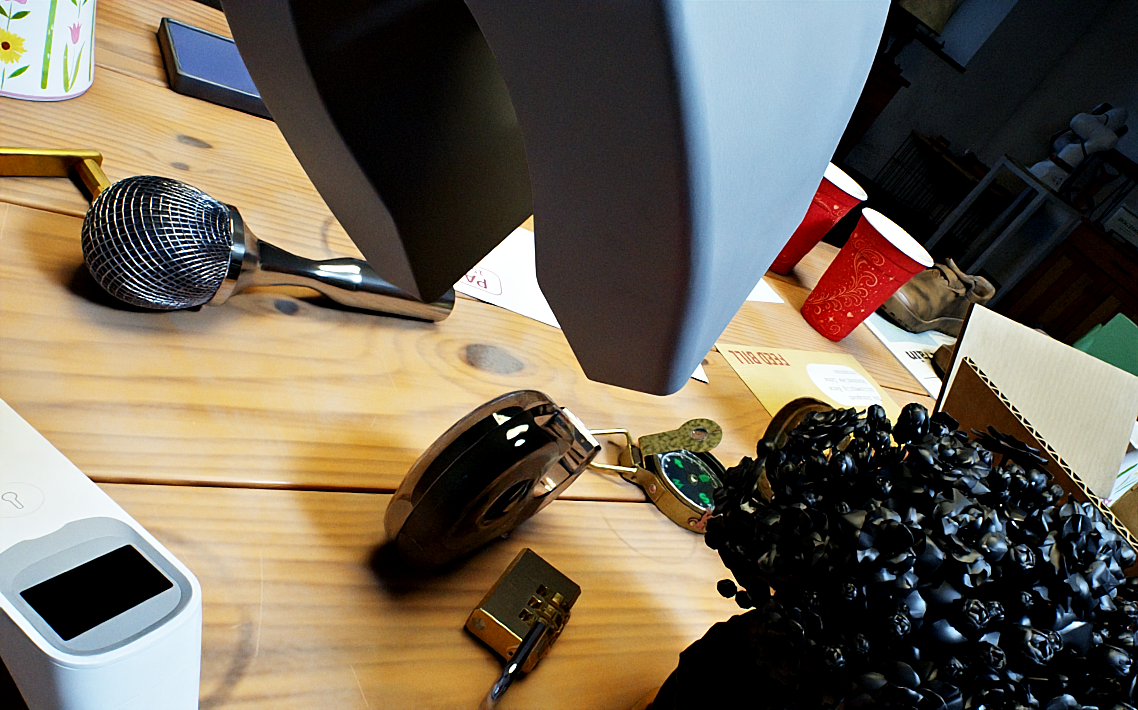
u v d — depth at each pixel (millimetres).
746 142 99
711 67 85
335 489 316
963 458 210
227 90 475
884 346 842
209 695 232
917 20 4015
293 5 108
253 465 300
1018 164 4423
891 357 828
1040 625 207
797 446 240
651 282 108
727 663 232
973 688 183
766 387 600
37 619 182
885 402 715
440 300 417
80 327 304
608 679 316
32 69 380
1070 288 4621
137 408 291
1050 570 194
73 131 388
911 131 5146
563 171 100
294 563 279
